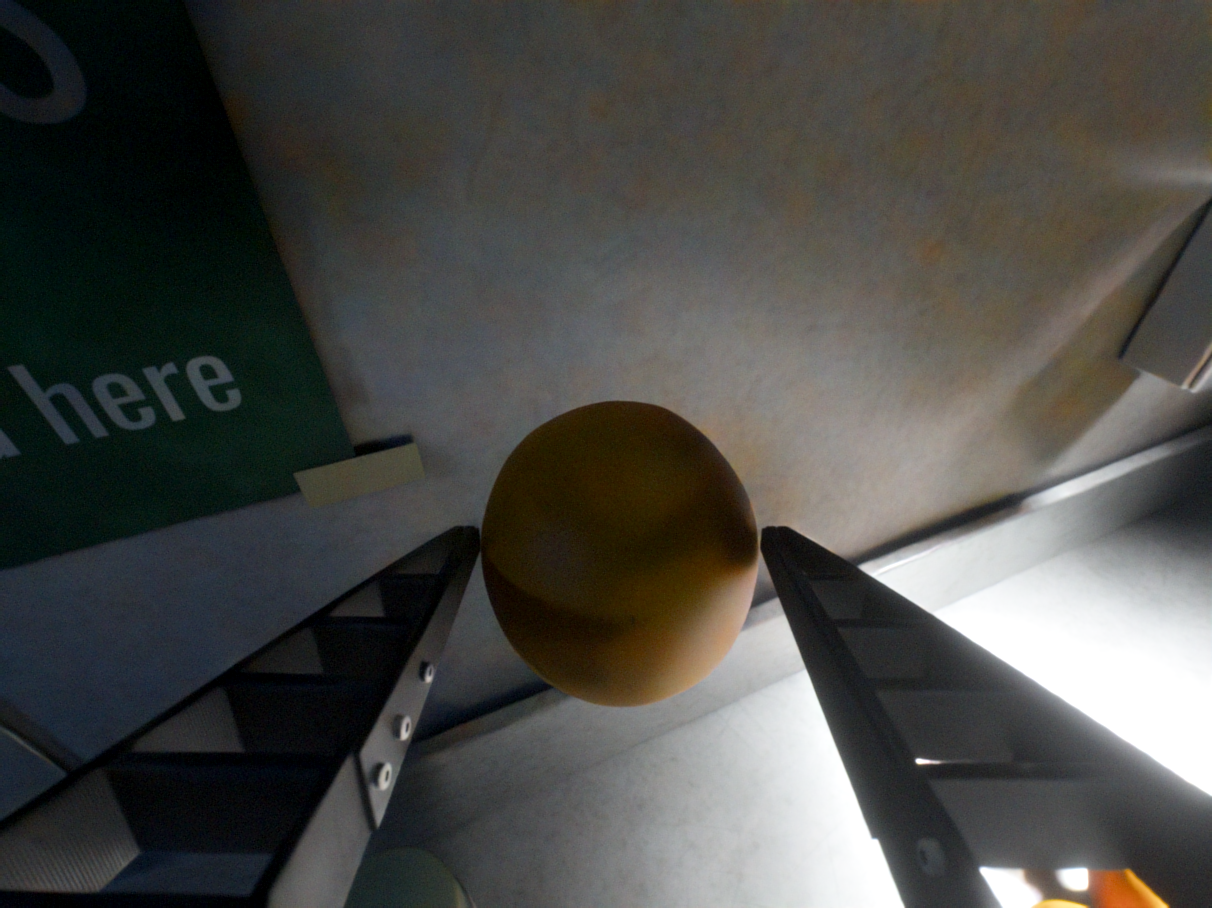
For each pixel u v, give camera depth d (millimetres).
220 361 178
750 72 194
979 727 82
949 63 221
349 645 98
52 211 143
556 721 356
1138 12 242
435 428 225
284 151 157
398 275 187
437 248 187
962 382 349
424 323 199
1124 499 530
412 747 329
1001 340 340
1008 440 415
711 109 196
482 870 365
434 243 186
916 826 64
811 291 260
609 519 105
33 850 64
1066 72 246
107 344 163
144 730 74
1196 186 328
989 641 481
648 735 420
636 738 415
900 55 212
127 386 172
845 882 354
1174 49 262
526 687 354
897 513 413
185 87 140
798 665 454
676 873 360
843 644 89
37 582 198
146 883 288
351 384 202
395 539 248
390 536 247
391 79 157
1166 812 66
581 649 108
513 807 393
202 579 223
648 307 231
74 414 170
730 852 368
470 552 124
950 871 58
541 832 380
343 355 195
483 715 343
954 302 304
